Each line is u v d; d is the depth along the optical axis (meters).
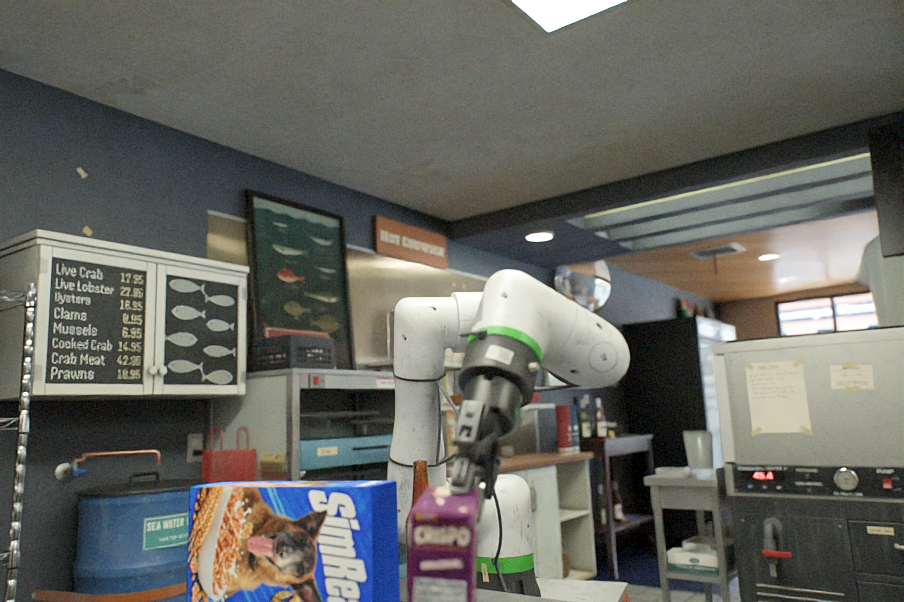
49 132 2.604
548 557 4.208
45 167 2.576
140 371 2.433
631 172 3.819
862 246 6.760
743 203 4.305
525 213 4.286
